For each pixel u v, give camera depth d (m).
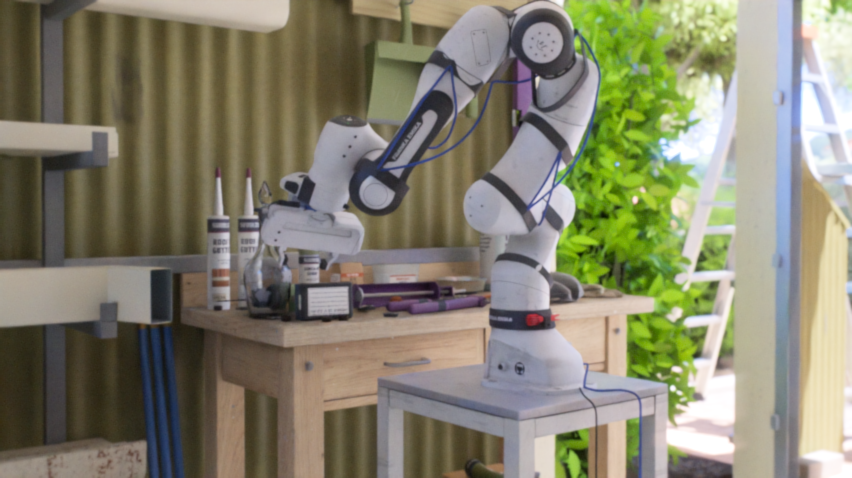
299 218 1.814
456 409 1.662
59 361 2.032
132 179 2.197
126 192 2.197
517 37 1.596
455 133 2.792
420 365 2.100
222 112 2.332
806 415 4.039
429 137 1.671
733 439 3.678
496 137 2.886
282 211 1.799
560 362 1.700
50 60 2.009
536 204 1.744
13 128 1.744
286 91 2.434
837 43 48.095
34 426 2.073
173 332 2.261
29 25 2.052
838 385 4.172
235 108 2.356
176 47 2.259
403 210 2.666
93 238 2.153
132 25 2.190
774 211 3.523
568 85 1.663
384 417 1.829
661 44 3.822
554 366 1.692
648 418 1.766
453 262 2.700
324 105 2.515
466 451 2.825
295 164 2.469
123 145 2.192
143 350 2.171
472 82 1.683
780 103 3.473
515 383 1.729
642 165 3.735
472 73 1.672
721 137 4.884
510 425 1.552
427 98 1.658
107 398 2.167
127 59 2.190
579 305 2.322
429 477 2.753
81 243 2.133
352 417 2.582
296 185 1.808
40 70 2.019
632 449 3.604
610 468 2.476
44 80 2.002
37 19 2.059
